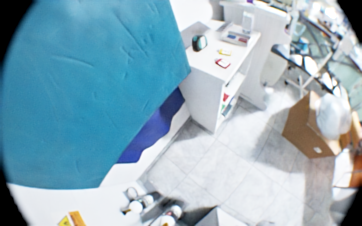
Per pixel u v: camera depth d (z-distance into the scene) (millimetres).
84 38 78
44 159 75
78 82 104
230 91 707
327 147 352
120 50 133
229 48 368
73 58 80
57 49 54
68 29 51
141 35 142
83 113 133
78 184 162
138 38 142
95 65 114
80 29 65
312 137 497
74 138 131
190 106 874
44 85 57
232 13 455
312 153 566
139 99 226
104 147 205
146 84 219
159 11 130
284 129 876
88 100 132
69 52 71
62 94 88
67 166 127
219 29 436
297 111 731
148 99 248
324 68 630
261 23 386
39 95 54
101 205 435
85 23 65
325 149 380
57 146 101
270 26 358
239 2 364
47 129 78
